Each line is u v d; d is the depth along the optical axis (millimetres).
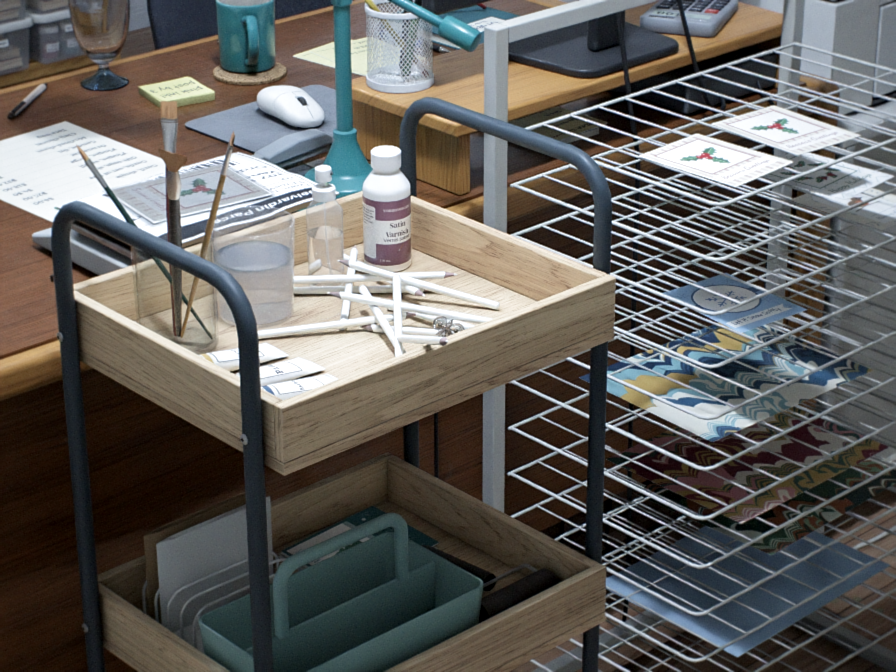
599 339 2148
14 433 2224
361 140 2652
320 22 3182
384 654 2123
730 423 2466
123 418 2317
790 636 3037
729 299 2327
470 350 2022
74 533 2320
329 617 2159
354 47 3066
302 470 2527
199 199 2329
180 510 2415
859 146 3018
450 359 2007
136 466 2350
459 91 2599
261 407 1896
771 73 2880
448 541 2430
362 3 3271
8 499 2245
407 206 2265
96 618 2230
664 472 2620
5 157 2668
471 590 2216
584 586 2258
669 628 2764
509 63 2697
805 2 2968
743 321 2420
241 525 2268
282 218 2180
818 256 3017
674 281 2897
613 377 2435
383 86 2592
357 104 2637
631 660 2697
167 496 2395
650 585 2629
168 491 2394
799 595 2716
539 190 2585
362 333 2148
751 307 2455
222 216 2300
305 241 2302
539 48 2712
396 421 1984
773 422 2739
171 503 2402
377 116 2615
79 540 2190
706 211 2725
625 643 2909
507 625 2190
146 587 2300
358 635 2197
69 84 2925
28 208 2513
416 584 2234
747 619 2666
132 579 2283
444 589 2249
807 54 2992
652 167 2716
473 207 2520
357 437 1955
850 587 2732
